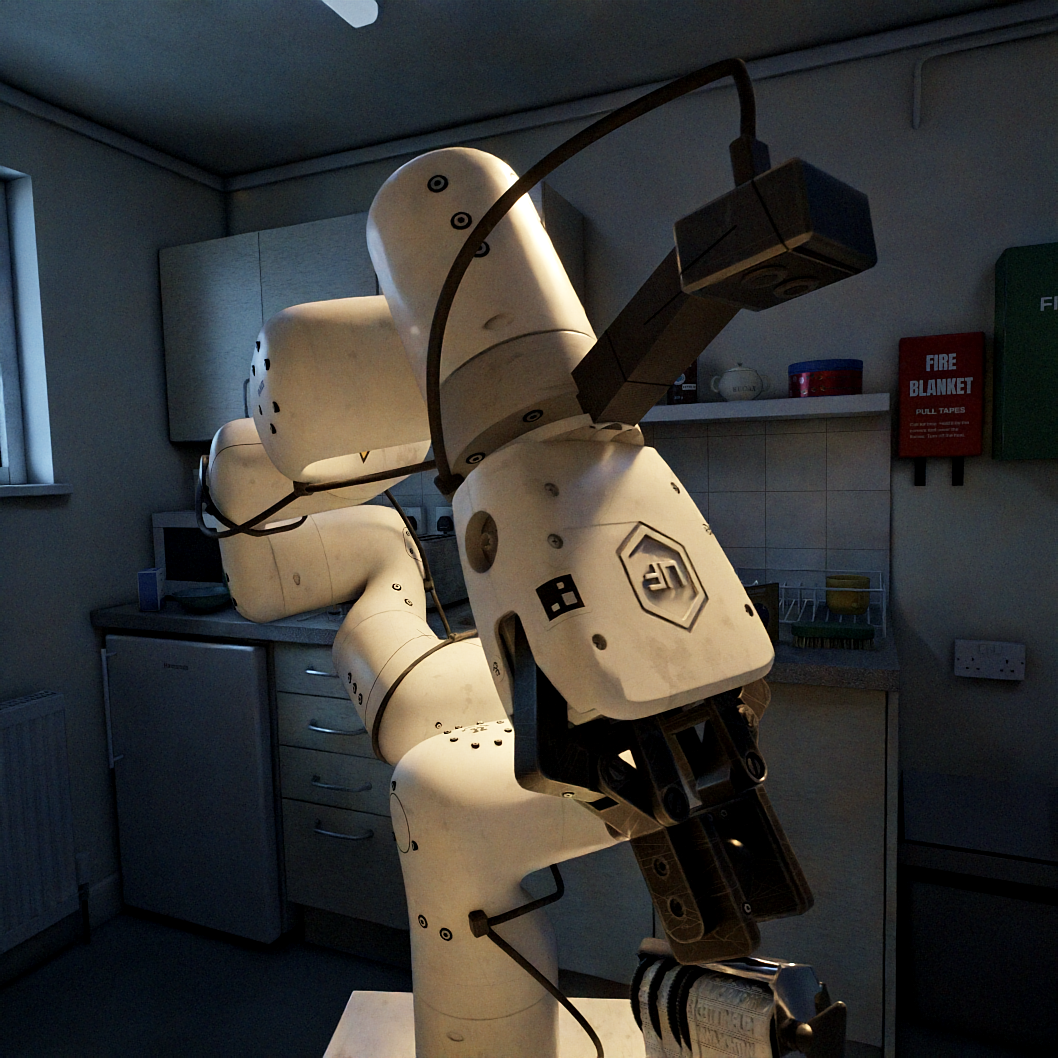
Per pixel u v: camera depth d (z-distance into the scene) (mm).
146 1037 1803
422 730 542
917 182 1872
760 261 214
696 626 263
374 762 1933
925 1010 1765
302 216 2580
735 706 278
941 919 1721
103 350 2274
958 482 1870
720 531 2116
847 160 1927
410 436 386
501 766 469
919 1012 1772
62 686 2164
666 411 1945
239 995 1939
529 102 2191
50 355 2126
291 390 348
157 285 2446
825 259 217
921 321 1892
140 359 2391
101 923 2263
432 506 2466
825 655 1527
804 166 204
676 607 263
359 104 2175
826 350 1982
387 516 711
